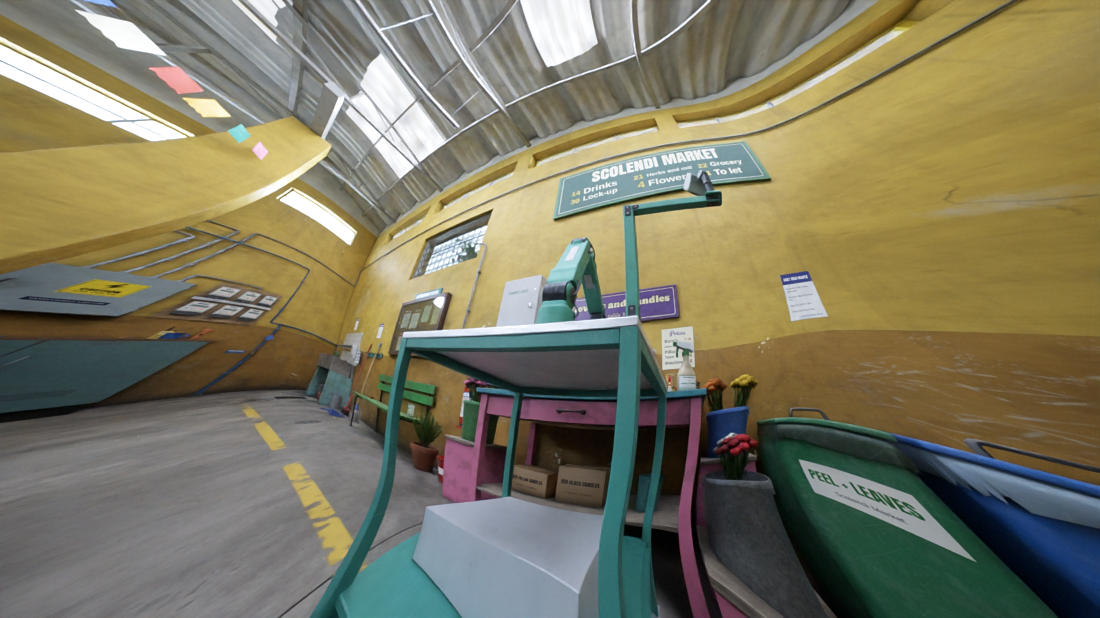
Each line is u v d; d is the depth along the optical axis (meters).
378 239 5.997
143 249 3.149
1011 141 1.198
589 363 0.601
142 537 0.873
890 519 0.620
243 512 0.886
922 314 0.988
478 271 2.784
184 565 0.742
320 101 2.845
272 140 2.877
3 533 1.033
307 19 2.807
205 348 3.256
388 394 2.742
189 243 3.308
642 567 0.471
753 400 1.164
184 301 3.209
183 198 2.400
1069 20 1.380
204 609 0.629
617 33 2.296
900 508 0.621
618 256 2.085
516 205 3.124
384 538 0.723
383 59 2.995
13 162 2.116
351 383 3.455
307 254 4.202
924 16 1.870
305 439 1.516
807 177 1.510
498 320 2.160
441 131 3.801
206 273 3.332
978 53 1.465
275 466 1.164
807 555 0.756
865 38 1.987
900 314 1.006
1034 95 1.264
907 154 1.322
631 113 3.100
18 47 3.177
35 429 2.282
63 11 3.369
